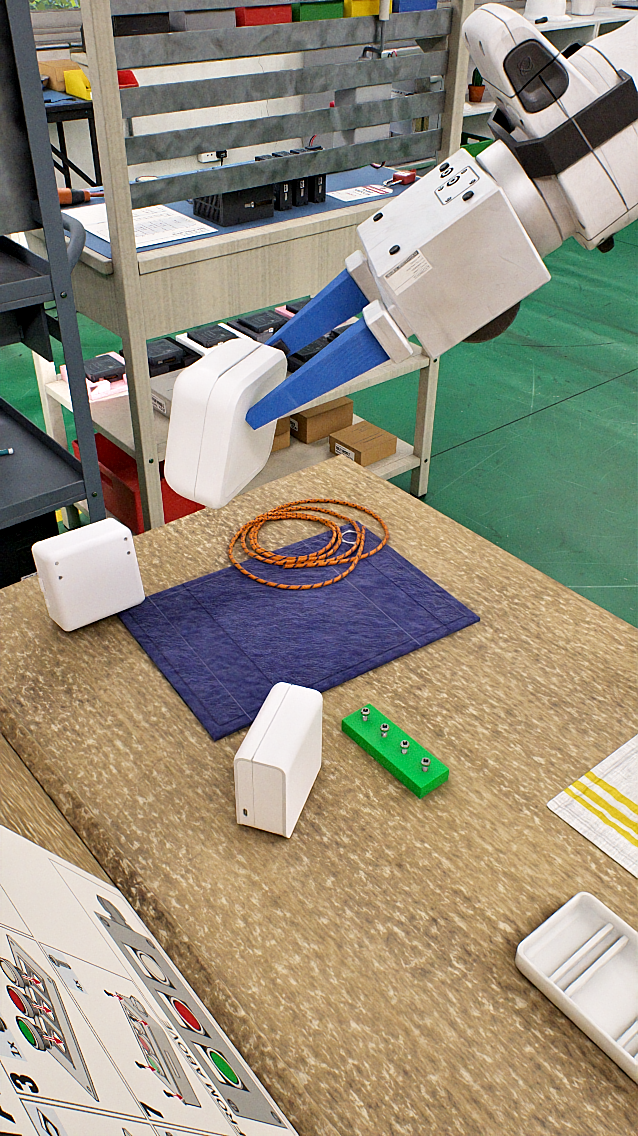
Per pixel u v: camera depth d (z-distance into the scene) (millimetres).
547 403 3127
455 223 478
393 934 650
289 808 691
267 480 2448
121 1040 422
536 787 757
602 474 2752
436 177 532
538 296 3937
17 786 657
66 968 439
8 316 1626
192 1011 549
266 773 671
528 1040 593
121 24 1557
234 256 1864
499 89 476
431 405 2471
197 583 964
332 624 913
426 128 2067
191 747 787
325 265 2024
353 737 793
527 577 987
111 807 735
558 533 2498
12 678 852
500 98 504
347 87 1880
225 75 4355
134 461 2484
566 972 623
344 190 2134
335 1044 589
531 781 762
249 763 671
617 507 2607
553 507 2603
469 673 865
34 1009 374
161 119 4254
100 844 670
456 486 2688
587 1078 576
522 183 486
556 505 2612
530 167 478
